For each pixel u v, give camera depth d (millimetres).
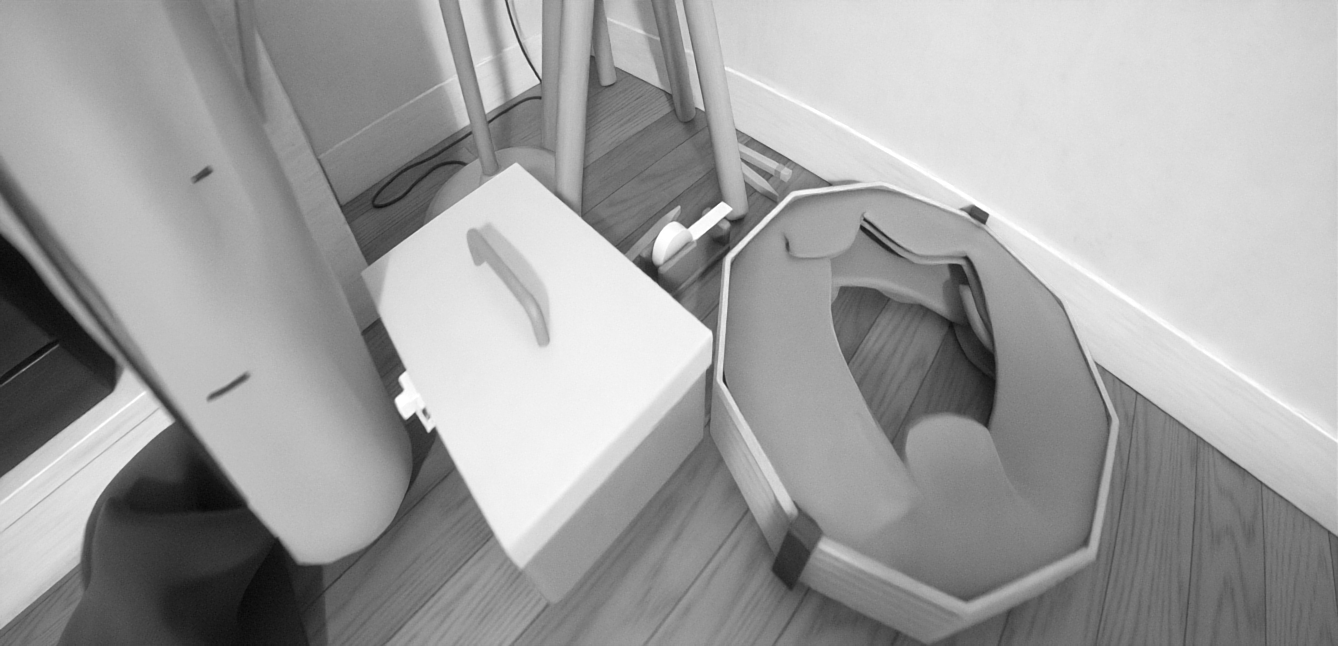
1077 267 477
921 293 547
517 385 356
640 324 387
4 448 322
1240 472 401
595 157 779
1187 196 367
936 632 327
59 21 150
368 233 697
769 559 404
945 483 336
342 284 529
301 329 286
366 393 359
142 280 202
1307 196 292
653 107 871
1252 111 303
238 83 238
